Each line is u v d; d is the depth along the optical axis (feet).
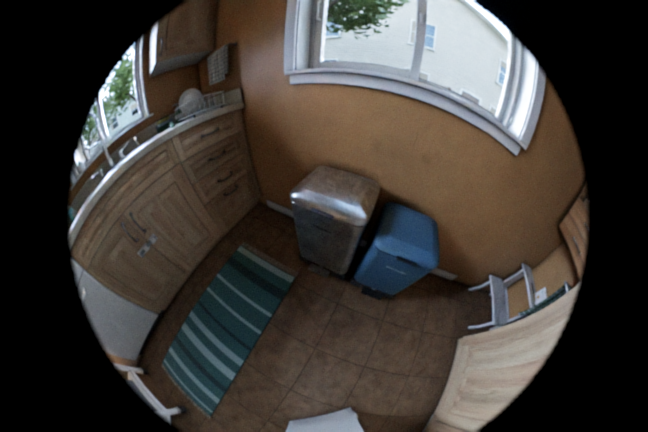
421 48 0.843
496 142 0.951
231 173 2.774
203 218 2.511
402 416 0.838
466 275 2.602
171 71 1.010
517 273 1.512
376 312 2.535
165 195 1.560
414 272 1.748
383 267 1.978
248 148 3.003
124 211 0.822
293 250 3.420
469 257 2.267
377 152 1.973
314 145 2.341
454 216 1.974
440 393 1.014
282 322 2.312
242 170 3.117
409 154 1.767
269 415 0.897
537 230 0.928
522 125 0.525
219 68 1.450
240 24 0.805
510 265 1.677
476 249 2.065
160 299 1.547
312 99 1.776
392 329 2.273
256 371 1.555
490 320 1.895
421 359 1.741
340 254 2.235
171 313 1.784
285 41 1.103
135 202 1.006
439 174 1.716
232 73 1.701
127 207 0.880
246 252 3.238
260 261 3.127
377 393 1.359
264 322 2.250
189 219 2.179
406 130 1.570
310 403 1.231
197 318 1.950
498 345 0.708
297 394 1.349
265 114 2.234
